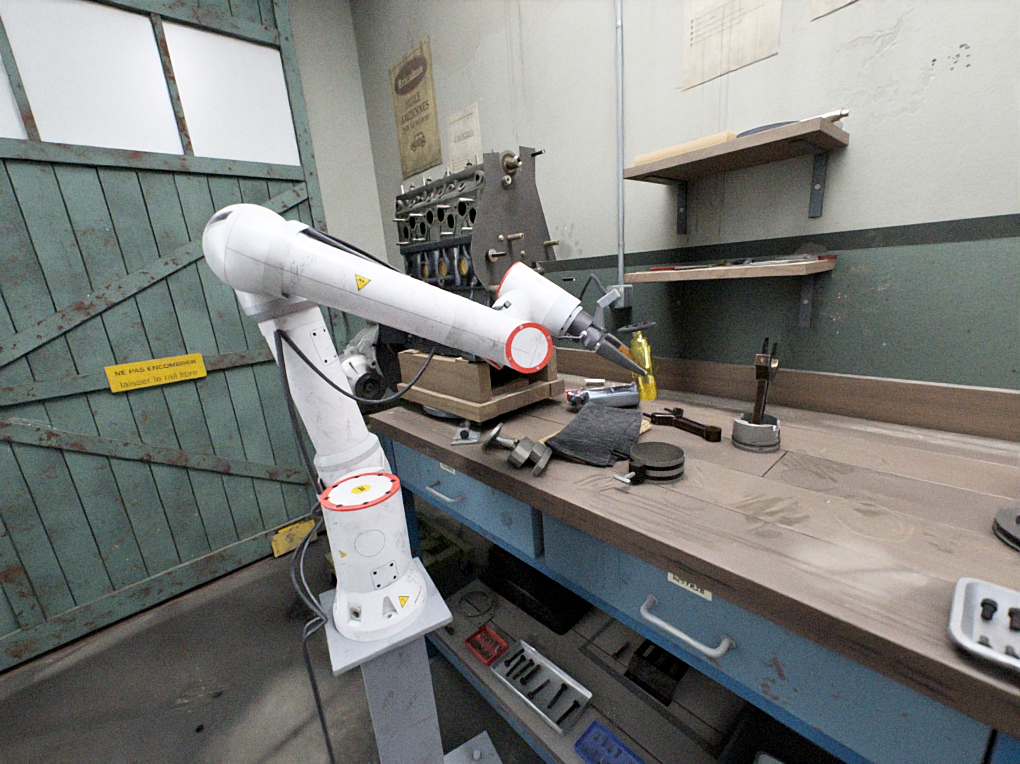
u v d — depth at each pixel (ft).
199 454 5.974
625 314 4.385
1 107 4.456
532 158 3.254
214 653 5.106
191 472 5.986
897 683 1.439
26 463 4.914
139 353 5.436
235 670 4.851
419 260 3.886
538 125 4.639
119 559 5.595
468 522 3.369
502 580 4.892
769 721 3.315
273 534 6.762
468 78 5.240
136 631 5.548
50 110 4.680
